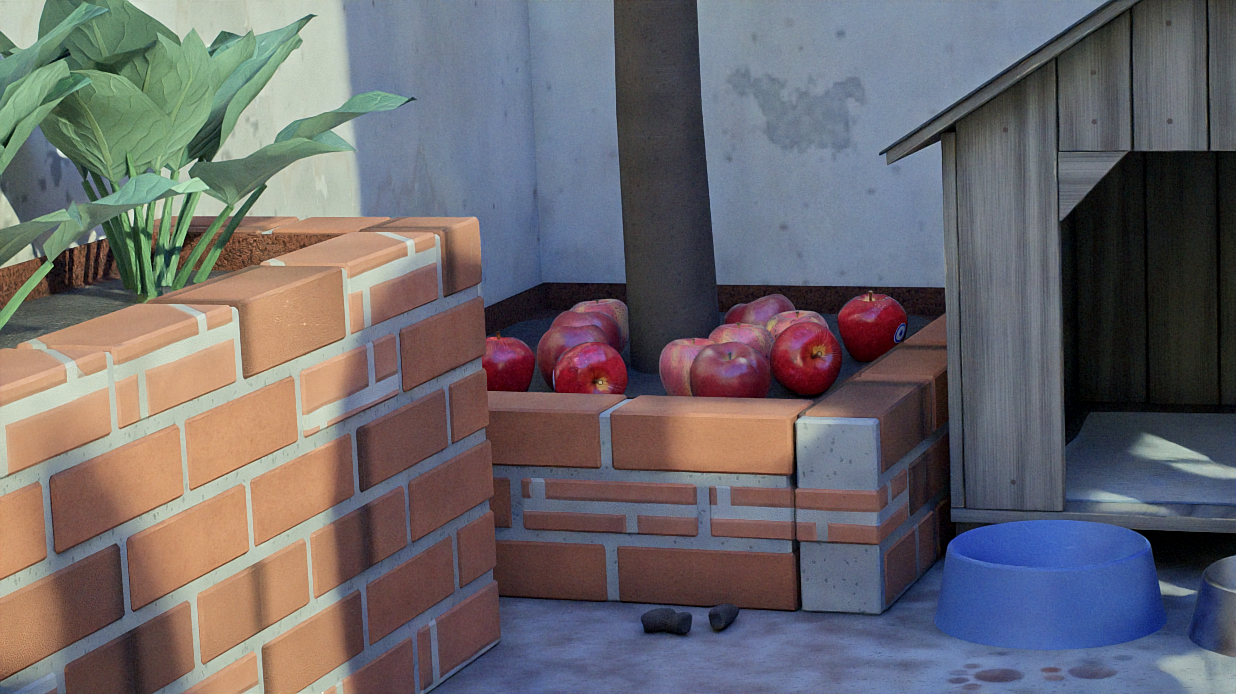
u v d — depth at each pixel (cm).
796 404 303.6
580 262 391.6
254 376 245.7
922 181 373.7
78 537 219.4
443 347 280.4
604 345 320.4
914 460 309.3
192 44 256.3
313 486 255.7
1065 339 356.7
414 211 355.9
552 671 284.5
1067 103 300.7
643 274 342.8
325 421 257.5
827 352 324.9
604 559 307.7
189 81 258.4
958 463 311.5
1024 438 308.3
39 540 214.6
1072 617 284.2
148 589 229.3
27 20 275.2
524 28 386.7
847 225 378.1
